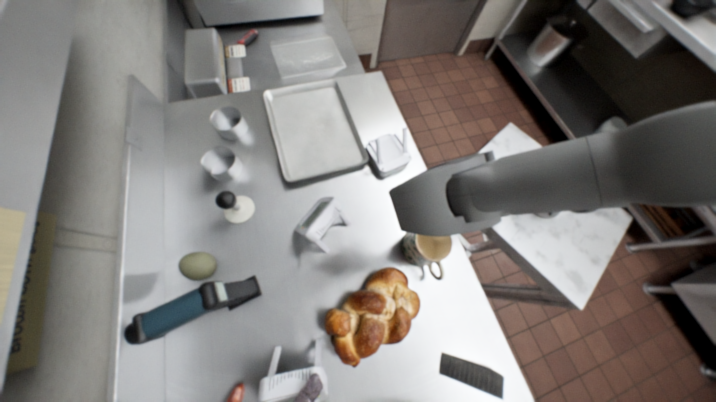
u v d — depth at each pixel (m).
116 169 0.451
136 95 0.543
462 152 1.783
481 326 0.502
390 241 0.555
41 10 0.144
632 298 1.464
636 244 1.570
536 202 0.199
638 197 0.156
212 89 0.721
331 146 0.639
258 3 0.910
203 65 0.714
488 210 0.228
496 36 2.044
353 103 0.711
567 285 0.539
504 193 0.212
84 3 0.479
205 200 0.551
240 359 0.440
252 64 0.894
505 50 1.995
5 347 0.093
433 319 0.498
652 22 1.174
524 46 2.022
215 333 0.452
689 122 0.135
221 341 0.448
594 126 1.721
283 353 0.450
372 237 0.555
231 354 0.441
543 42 1.818
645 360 1.331
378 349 0.425
